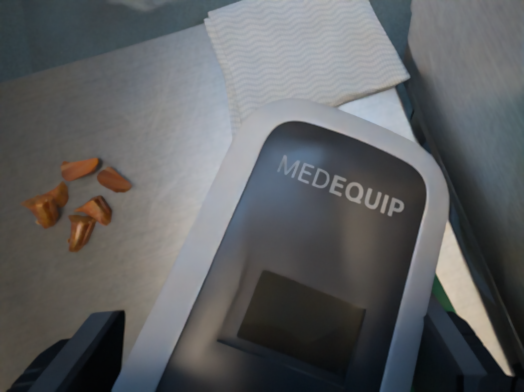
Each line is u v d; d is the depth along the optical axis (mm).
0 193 449
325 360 110
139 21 1355
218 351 105
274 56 475
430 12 339
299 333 110
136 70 484
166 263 420
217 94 471
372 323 112
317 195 120
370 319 113
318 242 116
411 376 114
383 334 112
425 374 117
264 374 105
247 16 478
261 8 482
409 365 114
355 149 126
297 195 119
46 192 447
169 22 1350
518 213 301
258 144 121
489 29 246
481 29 257
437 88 391
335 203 120
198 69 481
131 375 103
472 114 322
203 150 452
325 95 456
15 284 423
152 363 103
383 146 128
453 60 323
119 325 120
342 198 121
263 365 105
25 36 1354
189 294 107
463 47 295
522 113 242
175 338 104
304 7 487
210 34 487
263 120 125
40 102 477
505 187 308
